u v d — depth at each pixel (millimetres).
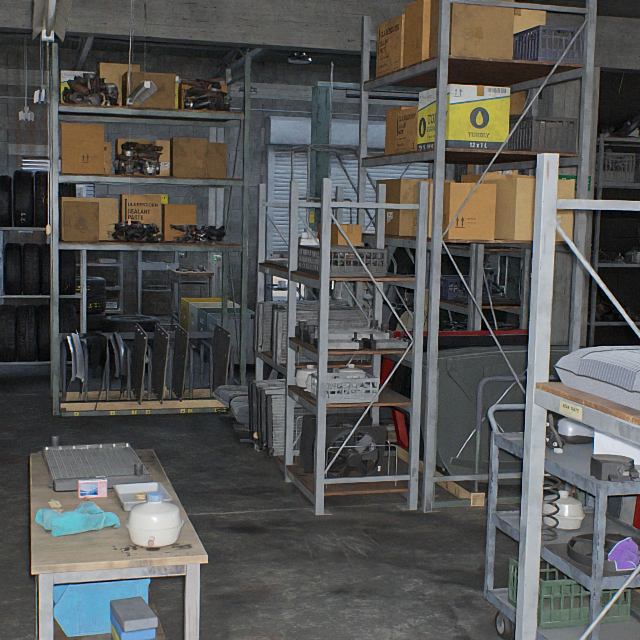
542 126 6472
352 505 6539
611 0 9695
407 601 4944
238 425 8770
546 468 4027
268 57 17527
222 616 4708
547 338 3253
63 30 4971
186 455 7754
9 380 10856
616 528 4419
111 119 9894
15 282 10936
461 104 6300
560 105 10412
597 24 10424
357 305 7730
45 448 4217
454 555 5628
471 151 6302
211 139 17803
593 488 3693
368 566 5420
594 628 3703
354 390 6517
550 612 4194
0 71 16795
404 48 6938
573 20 10351
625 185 10701
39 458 4214
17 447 7879
